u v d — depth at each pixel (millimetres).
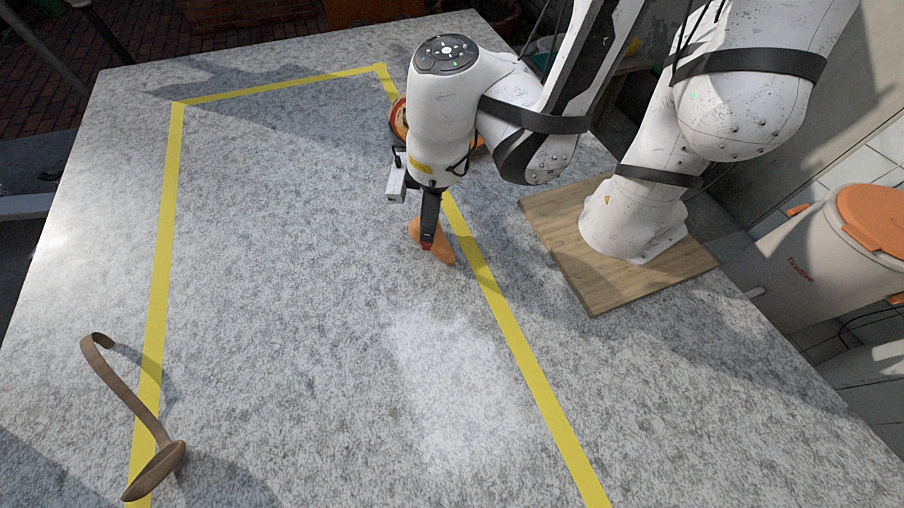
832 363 1288
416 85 353
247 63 1071
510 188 778
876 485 470
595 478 472
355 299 621
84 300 617
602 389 538
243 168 809
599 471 477
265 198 757
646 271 638
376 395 531
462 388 537
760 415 518
